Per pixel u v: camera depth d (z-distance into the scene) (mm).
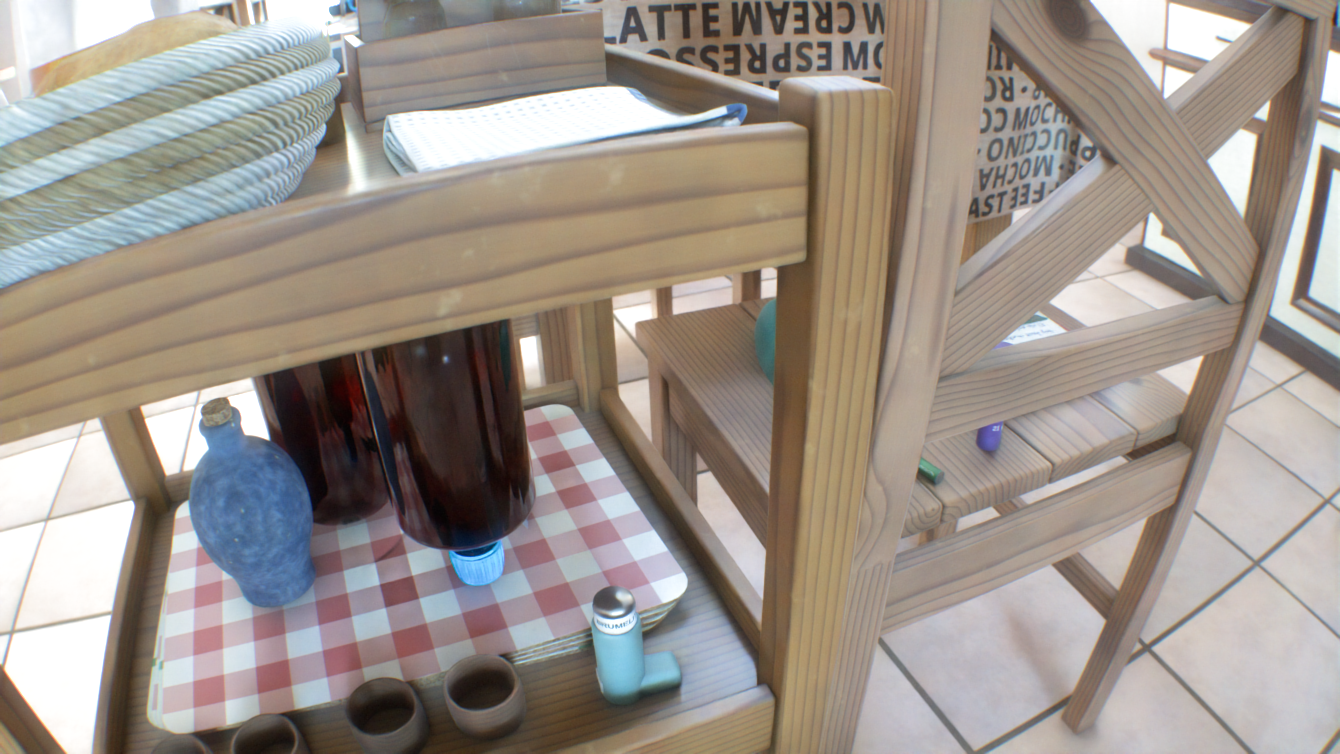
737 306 859
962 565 561
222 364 231
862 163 278
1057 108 973
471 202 240
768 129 268
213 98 233
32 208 204
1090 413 654
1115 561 1105
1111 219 430
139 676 448
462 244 246
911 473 468
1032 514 578
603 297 274
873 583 517
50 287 194
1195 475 641
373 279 239
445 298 252
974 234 1074
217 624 477
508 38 424
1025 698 910
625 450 675
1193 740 795
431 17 450
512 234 250
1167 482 636
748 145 266
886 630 565
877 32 805
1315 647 867
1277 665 861
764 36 765
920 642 1015
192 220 250
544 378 1035
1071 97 366
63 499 1318
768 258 290
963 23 313
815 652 407
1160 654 931
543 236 255
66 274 196
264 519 439
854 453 345
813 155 276
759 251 287
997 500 587
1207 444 624
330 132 397
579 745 401
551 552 544
